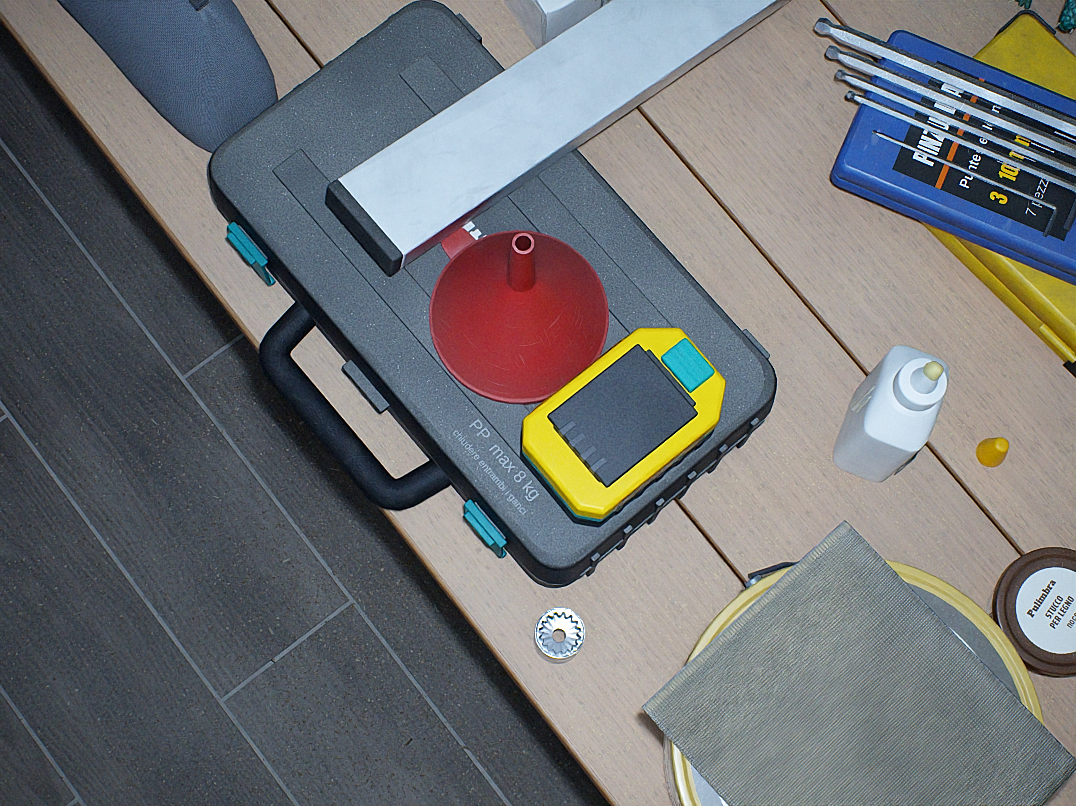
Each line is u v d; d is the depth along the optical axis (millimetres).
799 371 1129
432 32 1082
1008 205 1080
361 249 1043
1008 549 1103
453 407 1022
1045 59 1140
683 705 880
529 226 1052
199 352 1856
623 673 1075
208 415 1840
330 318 1036
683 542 1097
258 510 1815
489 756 1759
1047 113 1082
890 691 882
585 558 1006
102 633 1777
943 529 1105
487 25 1183
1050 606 1037
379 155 1012
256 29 1177
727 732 878
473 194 1014
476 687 1776
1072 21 1098
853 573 895
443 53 1079
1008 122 1082
